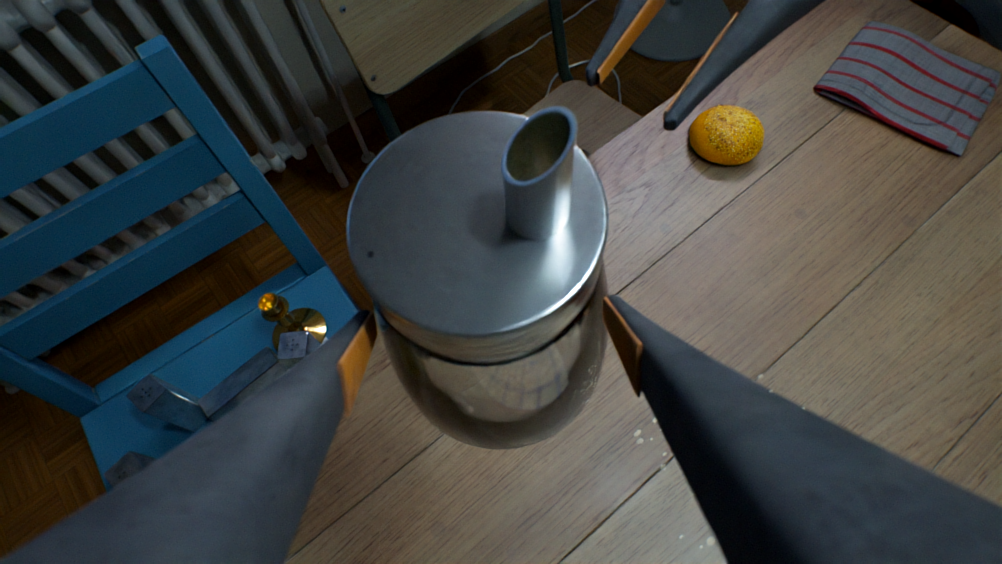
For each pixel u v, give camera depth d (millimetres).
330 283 930
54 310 745
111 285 768
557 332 141
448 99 1693
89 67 973
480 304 128
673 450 103
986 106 628
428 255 134
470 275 131
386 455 507
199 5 1133
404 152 146
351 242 136
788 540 65
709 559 456
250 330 902
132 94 640
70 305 753
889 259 561
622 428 505
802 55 684
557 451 500
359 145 1636
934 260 557
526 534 472
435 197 140
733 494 78
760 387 97
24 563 63
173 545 66
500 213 138
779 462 75
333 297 918
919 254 561
